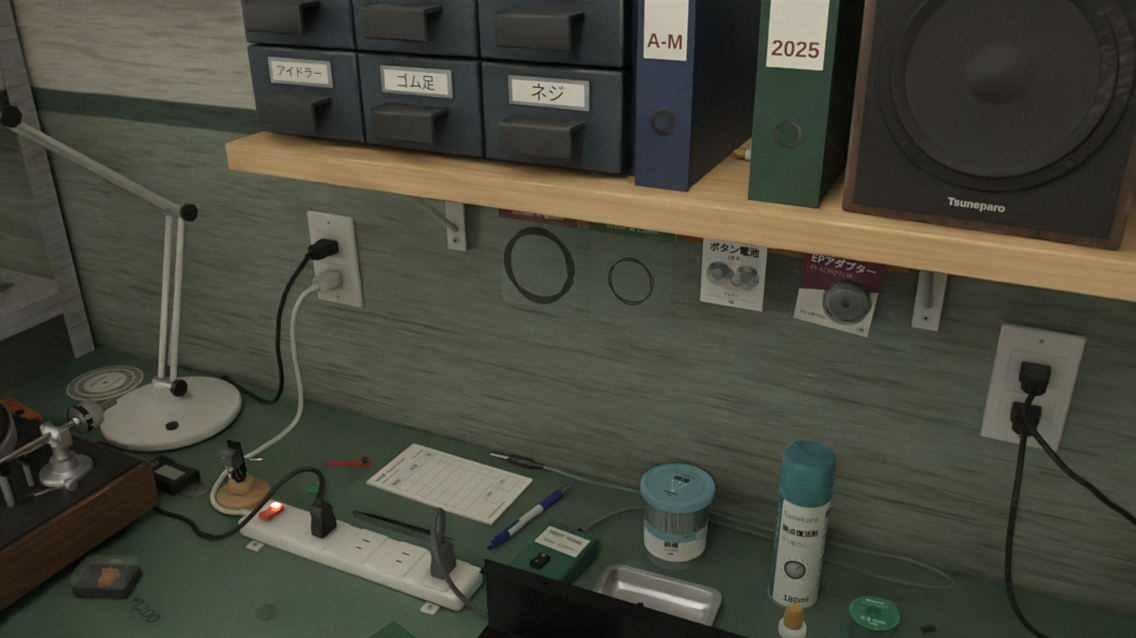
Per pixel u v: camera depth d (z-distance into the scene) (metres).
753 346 0.963
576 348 1.062
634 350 1.029
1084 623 0.877
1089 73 0.521
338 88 0.774
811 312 0.872
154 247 1.317
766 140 0.631
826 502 0.850
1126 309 0.791
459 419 1.186
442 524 0.901
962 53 0.551
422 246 1.103
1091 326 0.809
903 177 0.596
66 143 1.315
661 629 0.704
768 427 0.992
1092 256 0.550
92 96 1.253
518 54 0.690
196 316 1.335
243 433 1.207
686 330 0.990
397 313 1.162
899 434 0.929
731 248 0.879
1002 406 0.863
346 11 0.741
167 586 0.940
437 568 0.908
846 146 0.712
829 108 0.618
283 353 1.284
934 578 0.939
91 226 1.362
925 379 0.895
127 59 1.197
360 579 0.949
